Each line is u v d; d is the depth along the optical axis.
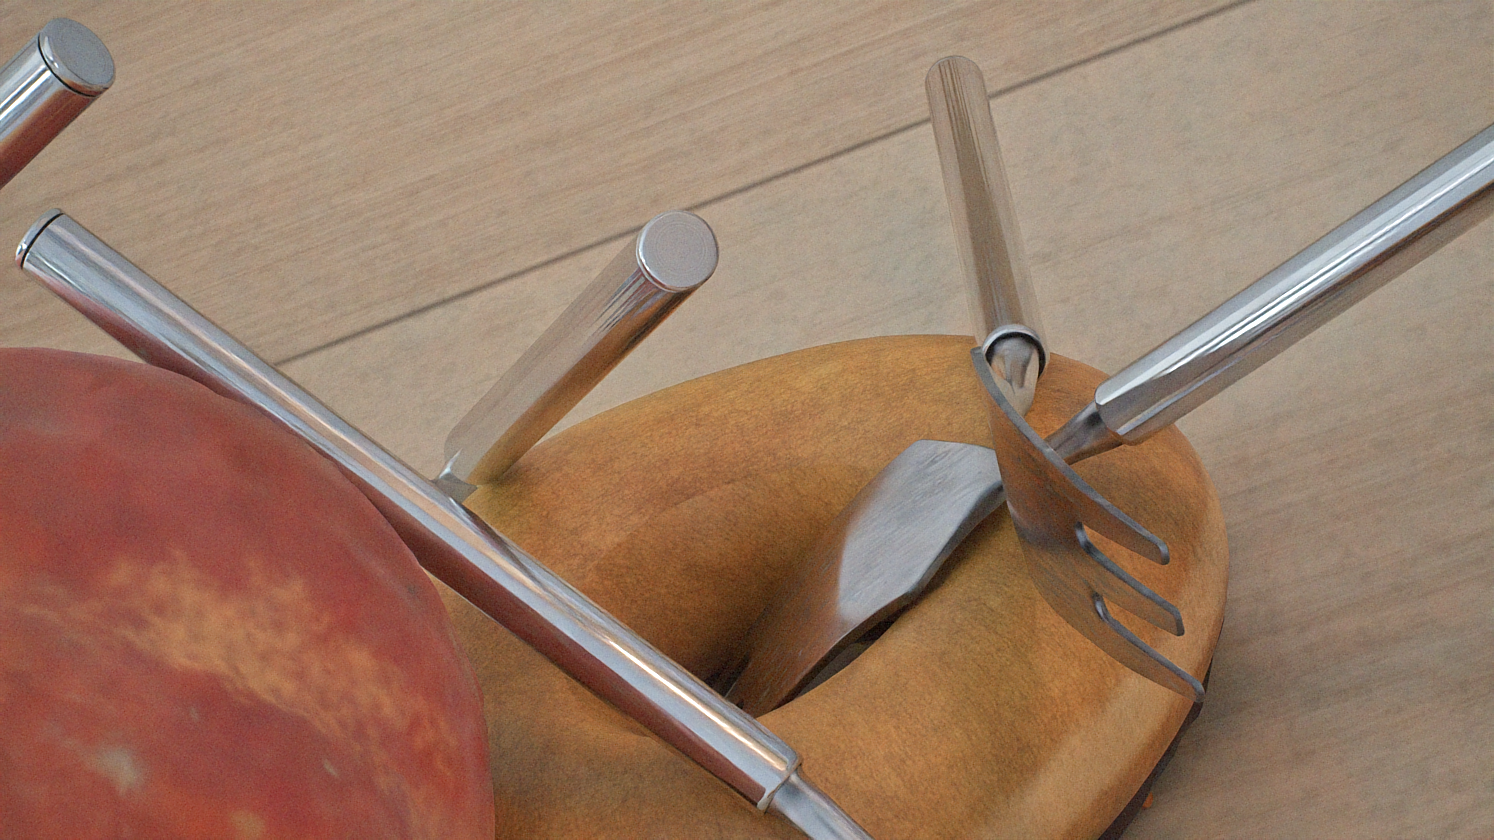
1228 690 0.504
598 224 0.625
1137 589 0.428
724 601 0.513
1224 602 0.491
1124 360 0.556
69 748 0.379
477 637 0.494
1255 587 0.515
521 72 0.663
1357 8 0.591
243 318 0.643
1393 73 0.577
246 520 0.416
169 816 0.379
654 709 0.454
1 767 0.376
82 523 0.404
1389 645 0.499
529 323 0.613
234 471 0.423
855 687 0.468
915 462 0.493
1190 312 0.557
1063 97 0.603
